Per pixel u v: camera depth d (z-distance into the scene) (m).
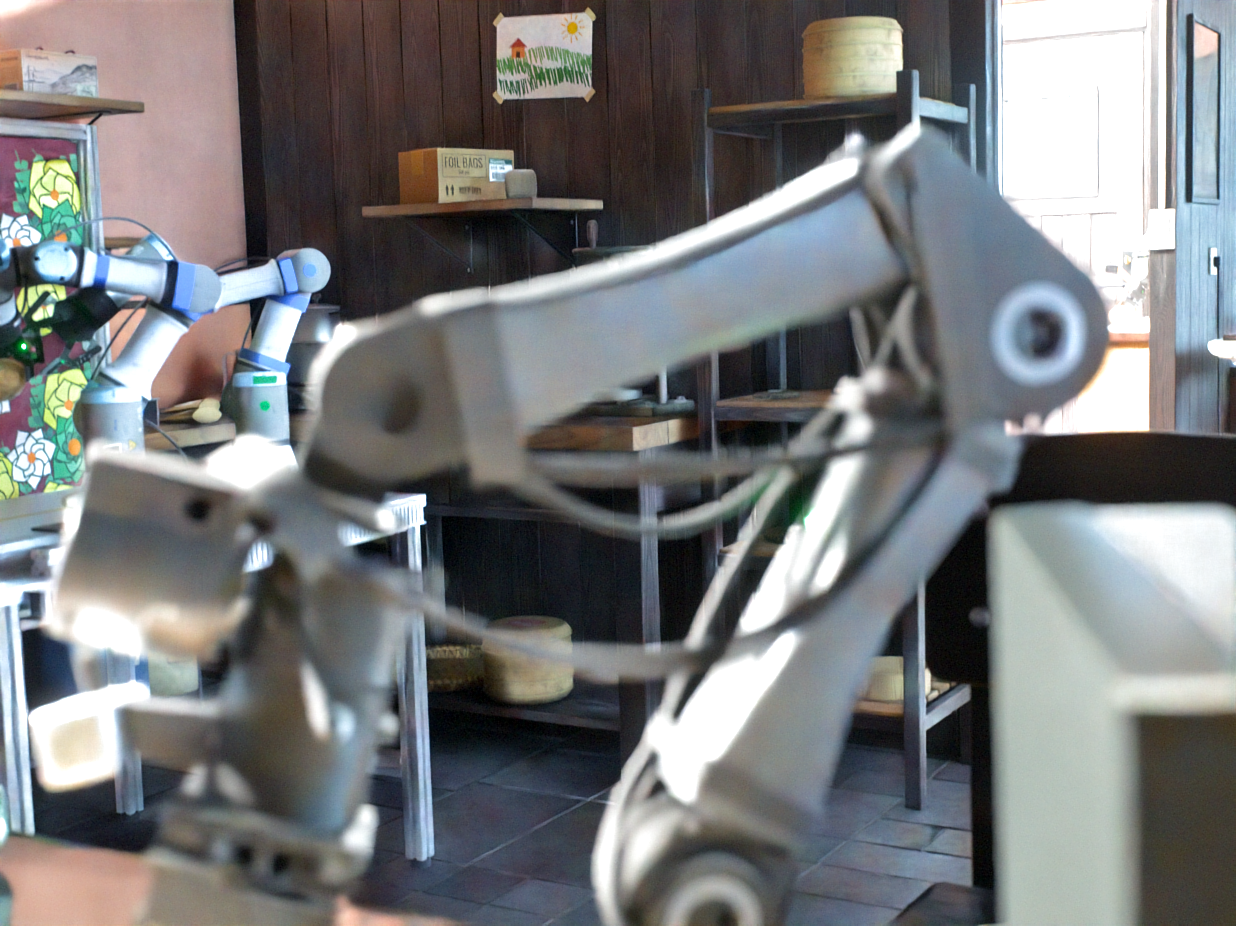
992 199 0.653
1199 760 0.296
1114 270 5.955
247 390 2.848
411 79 4.423
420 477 3.870
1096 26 7.304
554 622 3.925
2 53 3.821
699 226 3.597
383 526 0.633
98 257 2.566
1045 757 0.411
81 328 2.867
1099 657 0.324
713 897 0.659
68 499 2.518
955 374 0.652
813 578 0.680
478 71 4.315
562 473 0.638
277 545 0.633
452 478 3.824
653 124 4.081
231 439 3.954
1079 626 0.353
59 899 1.058
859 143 0.714
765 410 3.571
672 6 4.015
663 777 0.718
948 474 0.673
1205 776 0.296
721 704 0.688
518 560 4.419
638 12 4.063
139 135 4.421
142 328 2.687
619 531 0.673
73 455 3.468
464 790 3.725
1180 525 0.516
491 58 4.289
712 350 0.660
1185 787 0.297
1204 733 0.295
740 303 0.647
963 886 1.826
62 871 1.109
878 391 0.687
